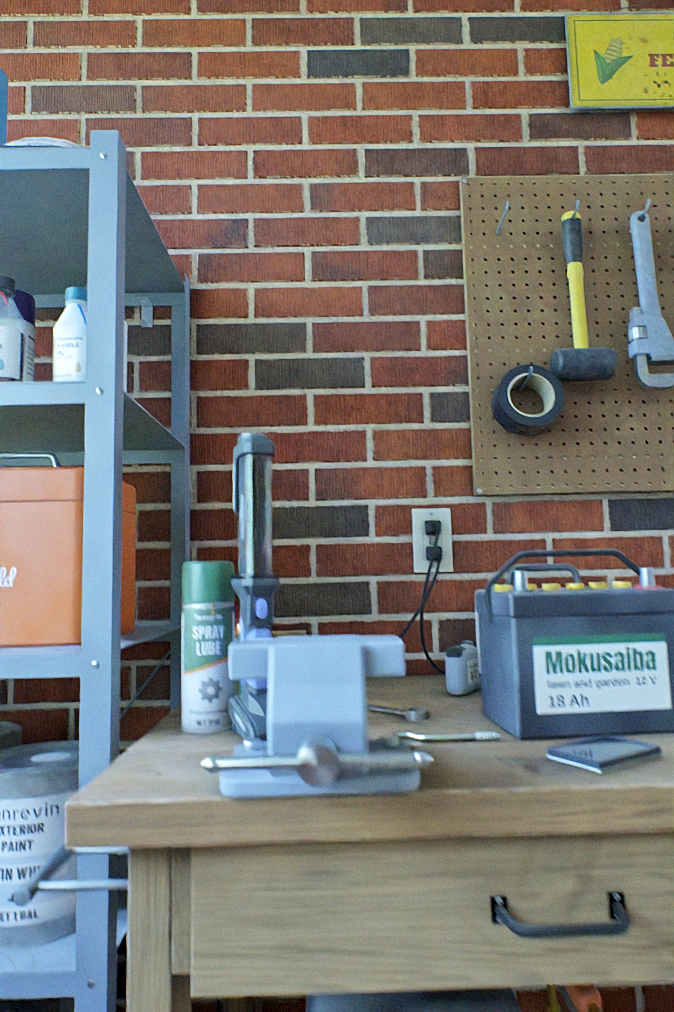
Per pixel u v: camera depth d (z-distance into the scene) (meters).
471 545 1.183
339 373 1.214
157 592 1.164
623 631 0.710
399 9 1.297
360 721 0.491
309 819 0.534
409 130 1.269
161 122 1.262
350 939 0.544
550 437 1.185
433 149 1.265
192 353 1.217
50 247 1.045
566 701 0.696
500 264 1.220
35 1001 0.956
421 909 0.547
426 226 1.248
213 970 0.540
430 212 1.254
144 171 1.251
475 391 1.192
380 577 1.177
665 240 1.230
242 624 0.751
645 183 1.242
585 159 1.267
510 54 1.289
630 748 0.613
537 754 0.638
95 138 0.808
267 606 0.743
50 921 0.765
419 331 1.225
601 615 0.710
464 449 1.201
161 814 0.532
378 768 0.556
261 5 1.292
